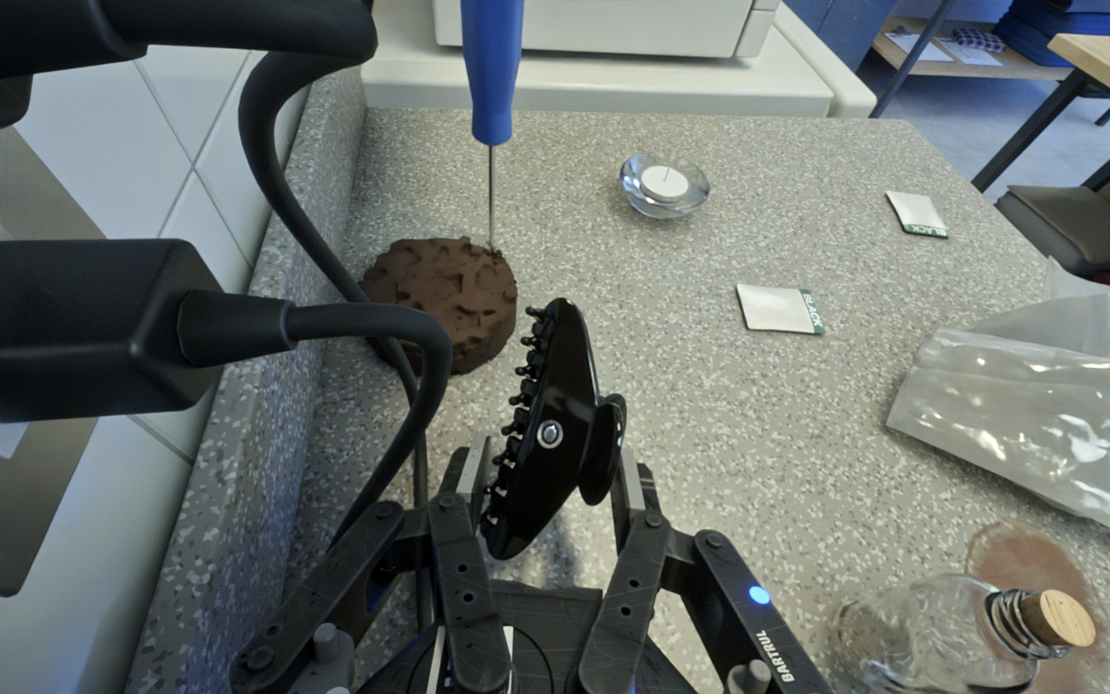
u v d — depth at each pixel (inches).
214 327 3.27
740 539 10.05
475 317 11.37
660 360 12.55
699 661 8.70
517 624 4.80
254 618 7.55
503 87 10.38
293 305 3.61
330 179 12.85
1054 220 50.64
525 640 4.66
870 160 19.45
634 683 4.23
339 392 11.11
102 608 6.06
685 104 21.22
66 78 5.90
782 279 14.82
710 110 21.61
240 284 10.08
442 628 4.69
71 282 3.06
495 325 11.27
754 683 4.54
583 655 4.23
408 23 21.67
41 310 2.92
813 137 20.07
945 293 15.19
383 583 5.92
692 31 20.53
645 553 5.74
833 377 12.79
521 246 14.53
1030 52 97.29
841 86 22.70
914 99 104.10
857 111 22.69
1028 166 91.94
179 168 8.12
